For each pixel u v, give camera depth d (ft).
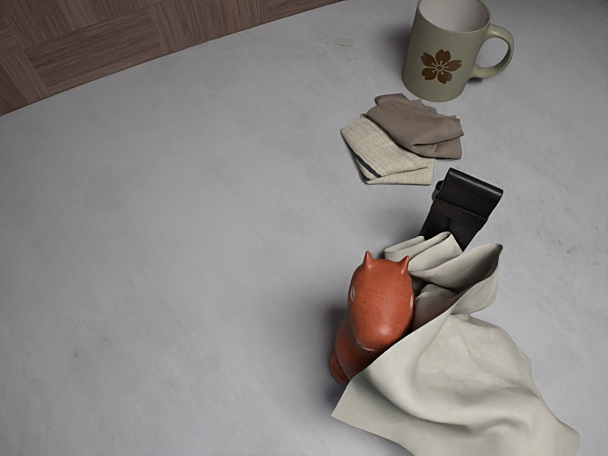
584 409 1.451
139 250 1.714
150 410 1.448
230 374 1.506
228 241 1.734
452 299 1.078
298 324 1.587
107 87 2.111
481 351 1.205
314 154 1.924
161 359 1.526
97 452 1.384
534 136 1.986
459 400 1.033
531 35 2.311
